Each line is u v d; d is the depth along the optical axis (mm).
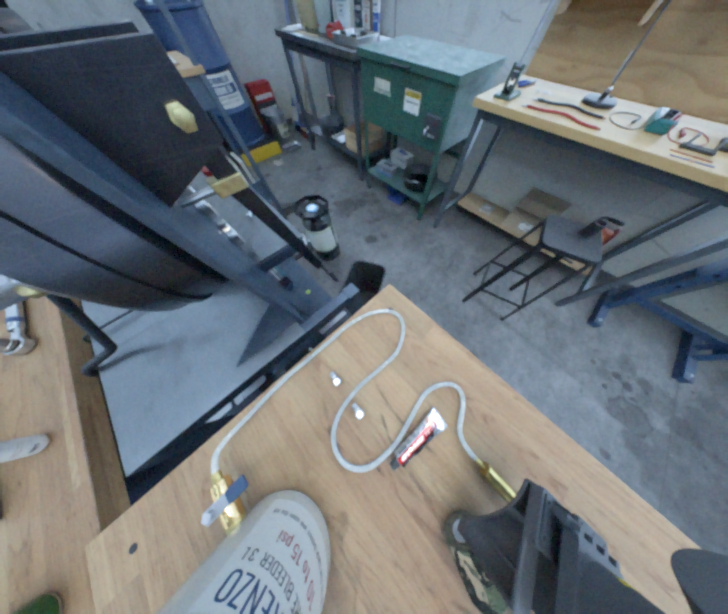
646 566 210
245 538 166
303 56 1893
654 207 1045
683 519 848
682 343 1209
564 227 810
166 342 377
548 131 805
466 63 972
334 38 1287
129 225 147
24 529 257
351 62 1277
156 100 145
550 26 911
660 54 775
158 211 151
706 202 911
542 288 1416
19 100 98
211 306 415
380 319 347
